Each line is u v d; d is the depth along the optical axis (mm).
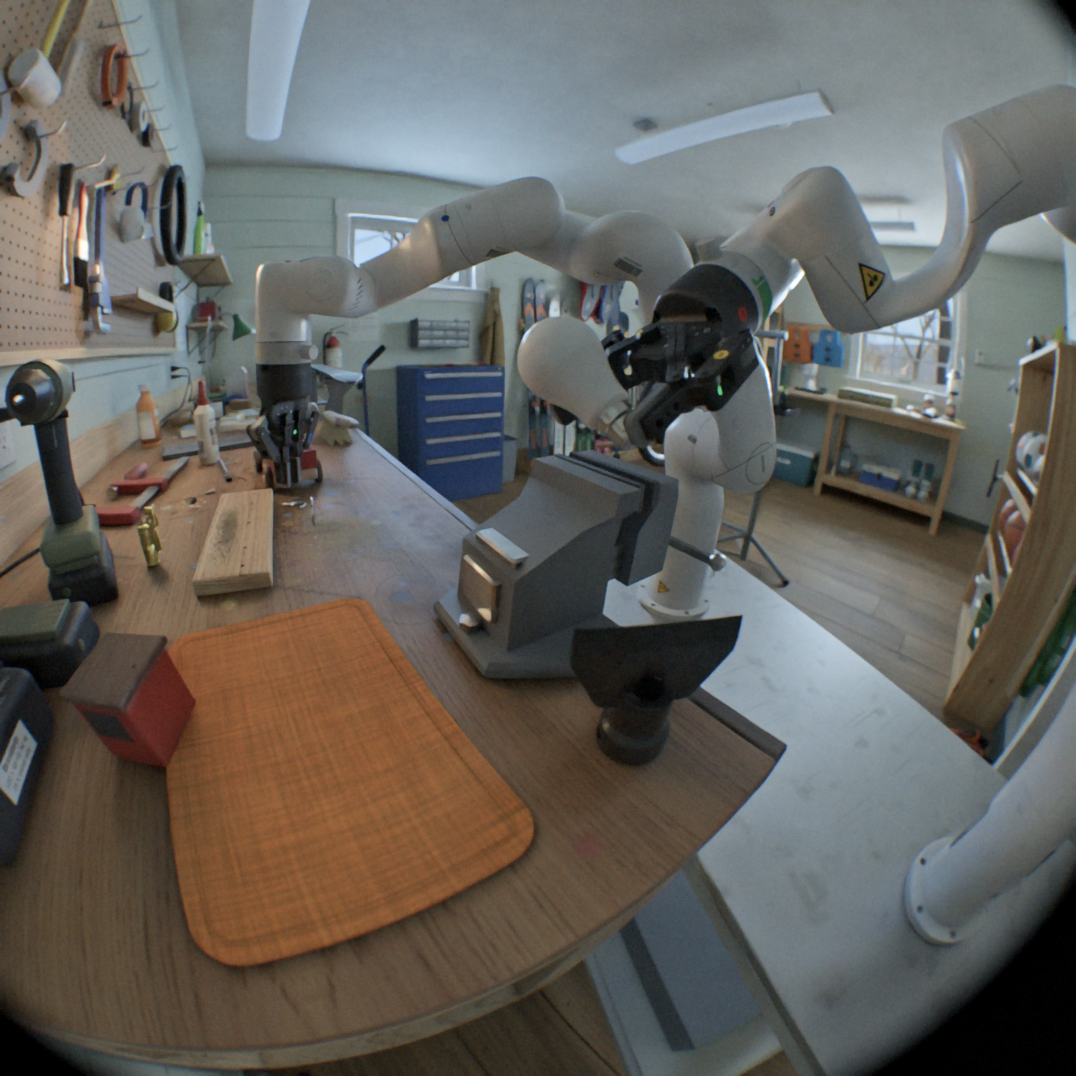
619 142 2035
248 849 130
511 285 3374
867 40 588
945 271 169
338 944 94
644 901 189
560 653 280
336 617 332
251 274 2410
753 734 201
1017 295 1417
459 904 121
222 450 872
